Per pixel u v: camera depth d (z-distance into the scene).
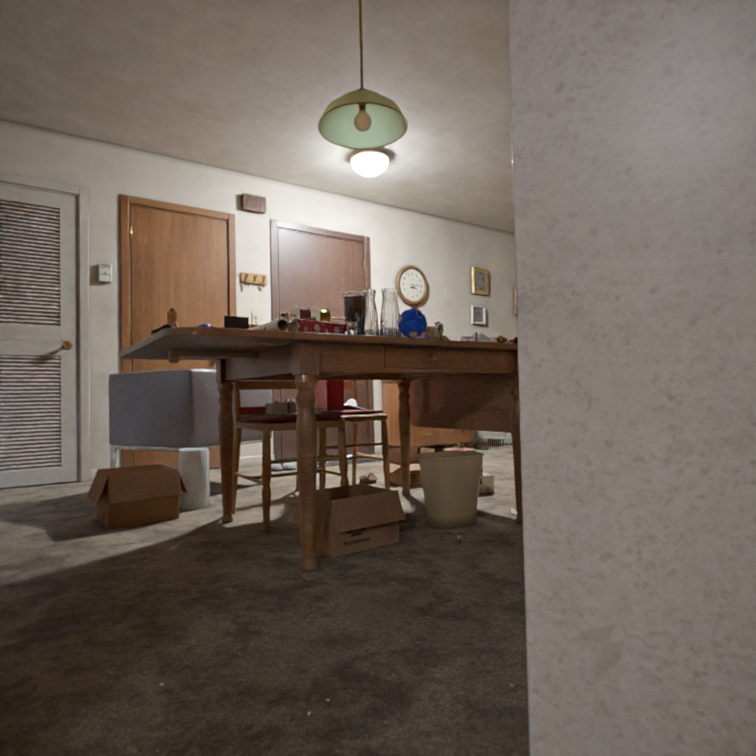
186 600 1.454
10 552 1.963
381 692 0.983
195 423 2.849
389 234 5.203
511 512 2.436
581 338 0.179
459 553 1.828
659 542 0.167
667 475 0.167
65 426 3.620
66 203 3.669
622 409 0.173
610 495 0.174
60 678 1.059
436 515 2.175
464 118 3.589
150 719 0.915
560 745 0.180
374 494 1.929
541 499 0.183
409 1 2.511
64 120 3.504
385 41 2.791
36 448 3.533
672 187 0.167
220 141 3.835
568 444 0.180
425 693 0.977
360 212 5.022
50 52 2.821
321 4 2.518
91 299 3.734
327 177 4.505
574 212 0.180
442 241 5.585
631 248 0.172
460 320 5.689
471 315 5.764
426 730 0.870
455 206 5.268
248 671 1.068
